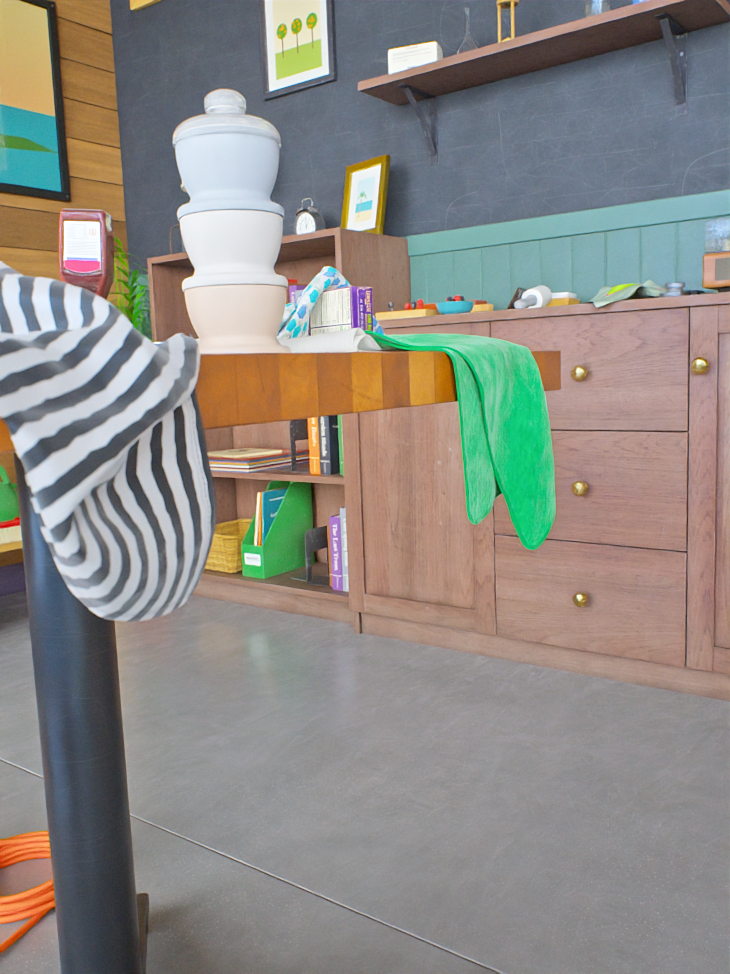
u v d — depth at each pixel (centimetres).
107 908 82.5
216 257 60.6
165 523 42.6
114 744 82.1
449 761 164.4
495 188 245.2
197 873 130.7
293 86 280.7
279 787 156.8
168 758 170.4
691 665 188.0
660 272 221.1
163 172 324.0
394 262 258.4
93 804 80.8
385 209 267.9
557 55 222.5
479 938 113.4
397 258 259.5
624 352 188.0
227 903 123.0
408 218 263.4
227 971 109.0
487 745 170.7
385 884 126.1
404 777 158.7
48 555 77.4
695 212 213.4
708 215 211.7
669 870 126.8
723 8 196.5
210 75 303.8
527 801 148.3
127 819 84.3
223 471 277.3
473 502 71.1
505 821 142.1
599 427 193.5
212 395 46.1
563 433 198.7
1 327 42.0
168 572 42.7
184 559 43.8
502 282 247.6
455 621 222.9
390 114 262.5
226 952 112.6
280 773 162.2
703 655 186.2
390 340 68.2
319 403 54.2
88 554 36.8
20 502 78.1
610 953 109.6
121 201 338.0
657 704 187.6
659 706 186.5
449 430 217.6
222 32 298.0
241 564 288.9
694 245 215.4
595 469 195.3
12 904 119.6
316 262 284.1
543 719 182.0
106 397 37.9
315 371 53.7
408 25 255.1
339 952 111.8
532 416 79.1
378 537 235.3
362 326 88.9
